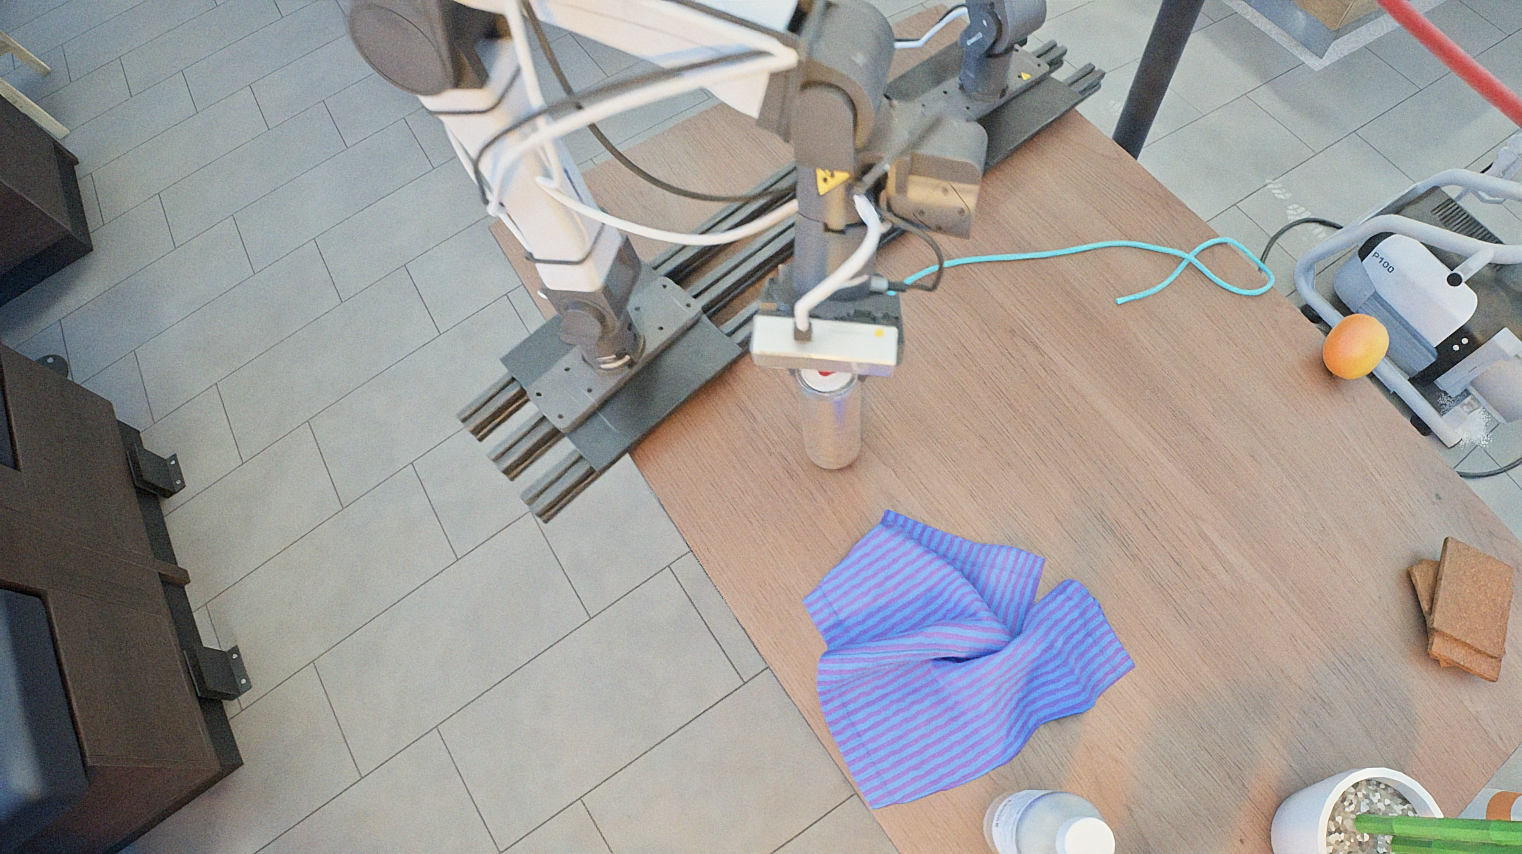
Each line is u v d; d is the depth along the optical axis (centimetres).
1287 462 71.8
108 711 107.9
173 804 127.8
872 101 34.9
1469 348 138.7
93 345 169.3
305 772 133.6
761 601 67.2
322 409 161.2
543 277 55.5
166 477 153.5
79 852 114.3
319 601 145.4
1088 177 84.4
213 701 135.7
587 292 56.4
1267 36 205.4
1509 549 68.6
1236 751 62.4
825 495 70.5
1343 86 198.3
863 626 65.6
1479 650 62.2
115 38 214.5
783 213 46.8
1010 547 66.9
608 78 197.4
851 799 133.2
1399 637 65.7
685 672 140.9
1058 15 206.6
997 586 66.1
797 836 131.0
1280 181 184.0
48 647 103.3
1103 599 67.1
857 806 132.8
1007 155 85.0
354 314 170.3
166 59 209.0
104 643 114.8
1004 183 83.9
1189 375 75.1
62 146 188.8
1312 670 64.7
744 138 86.6
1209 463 71.7
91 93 204.7
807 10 35.1
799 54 32.1
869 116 35.7
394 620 144.1
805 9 35.1
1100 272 79.5
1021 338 76.4
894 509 70.0
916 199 41.6
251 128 195.4
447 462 156.1
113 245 181.1
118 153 194.1
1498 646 62.1
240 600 145.5
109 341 169.6
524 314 169.0
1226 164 185.7
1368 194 183.3
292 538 150.3
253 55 207.6
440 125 192.6
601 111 34.0
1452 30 209.8
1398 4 74.2
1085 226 81.7
